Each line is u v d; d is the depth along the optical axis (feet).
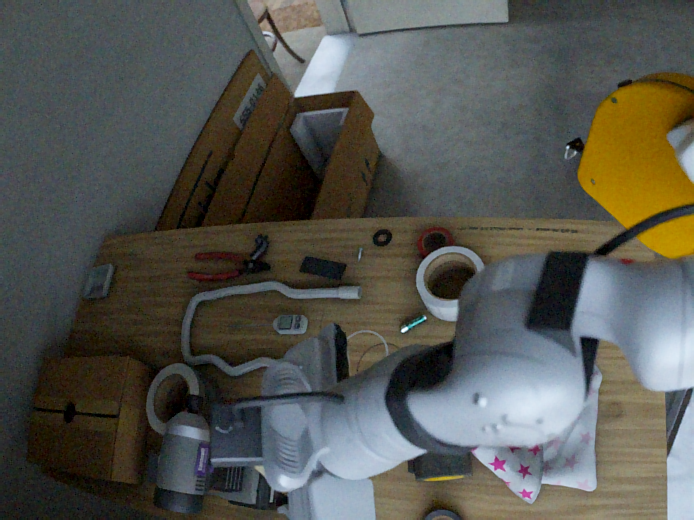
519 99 6.245
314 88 6.531
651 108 0.923
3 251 1.707
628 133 1.032
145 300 2.329
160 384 1.916
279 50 7.115
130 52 2.490
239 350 2.195
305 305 2.277
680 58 6.654
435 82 6.450
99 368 1.895
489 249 2.366
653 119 0.941
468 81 6.431
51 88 1.805
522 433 0.688
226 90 3.881
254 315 2.266
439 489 1.945
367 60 6.767
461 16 6.845
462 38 6.888
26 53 1.447
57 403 1.821
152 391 1.904
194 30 3.195
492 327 0.697
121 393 1.852
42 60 1.623
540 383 0.647
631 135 1.029
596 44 6.766
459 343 0.736
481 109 6.181
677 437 2.390
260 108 4.311
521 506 1.914
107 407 1.816
